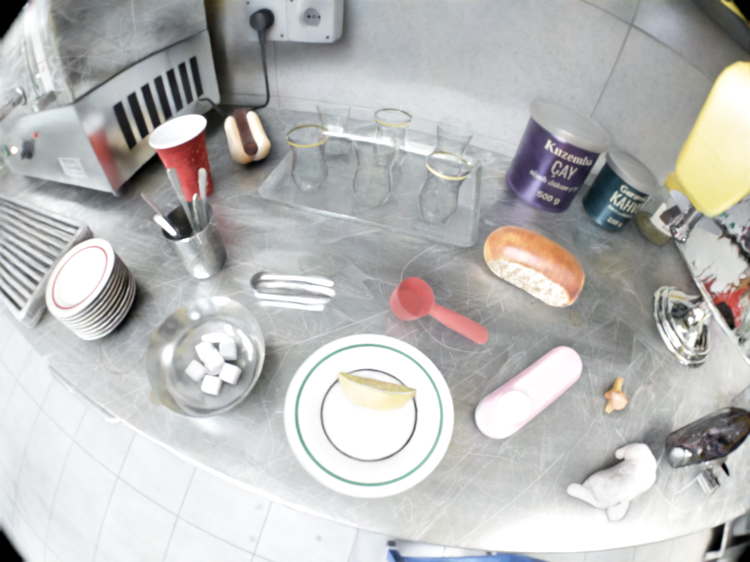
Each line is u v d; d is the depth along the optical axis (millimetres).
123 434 916
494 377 306
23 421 792
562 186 423
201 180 284
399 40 442
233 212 404
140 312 306
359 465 242
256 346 279
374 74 504
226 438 248
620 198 416
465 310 348
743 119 66
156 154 480
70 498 695
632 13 272
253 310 324
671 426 274
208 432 248
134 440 914
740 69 62
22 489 603
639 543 196
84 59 222
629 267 420
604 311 366
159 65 356
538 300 365
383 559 811
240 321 289
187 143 326
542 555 811
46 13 121
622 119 421
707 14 186
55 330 272
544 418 283
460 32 406
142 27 283
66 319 226
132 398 251
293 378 272
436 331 331
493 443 267
